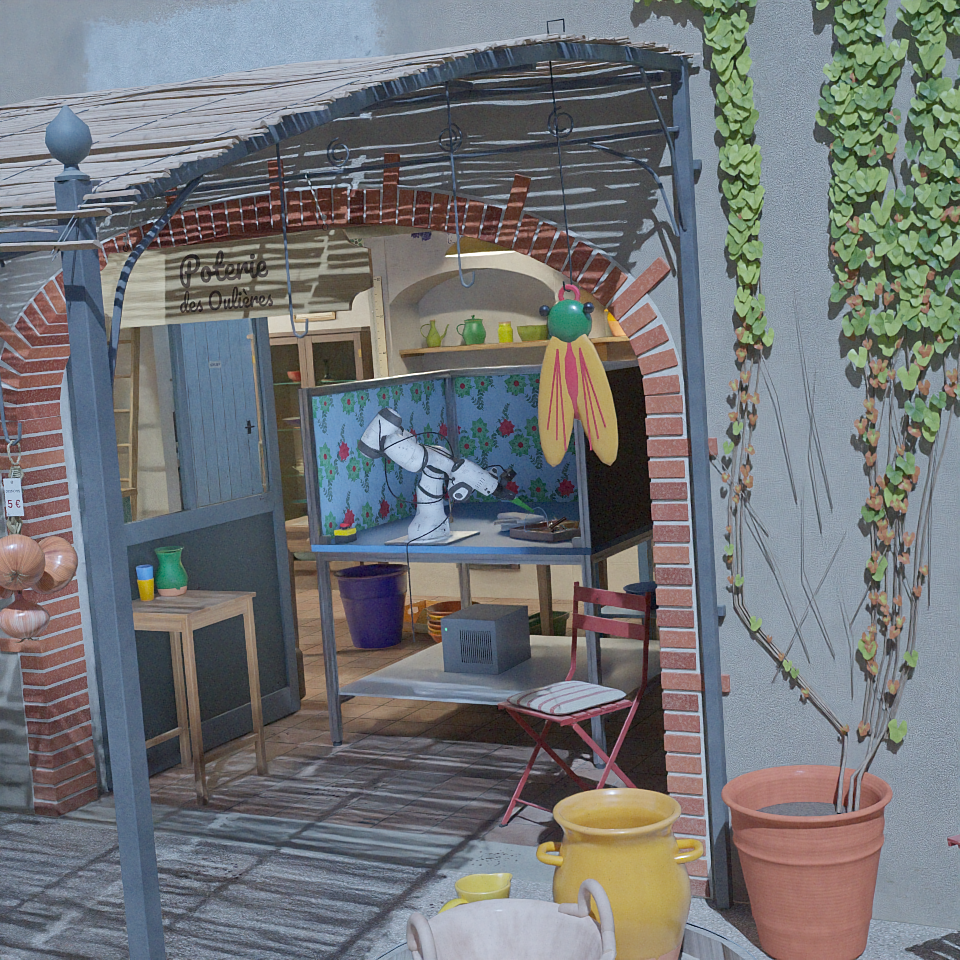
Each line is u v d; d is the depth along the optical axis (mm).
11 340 5643
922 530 4184
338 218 4918
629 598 5314
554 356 3657
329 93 2745
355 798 5832
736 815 4135
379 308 9889
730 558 4434
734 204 4279
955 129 3978
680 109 4282
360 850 5247
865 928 4124
